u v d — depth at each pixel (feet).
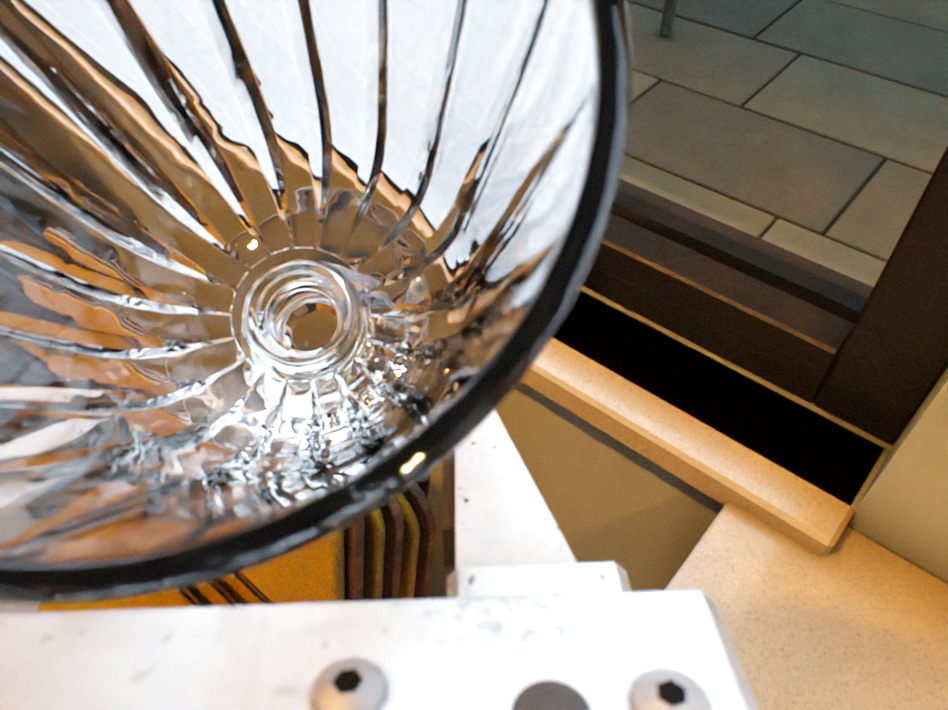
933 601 1.331
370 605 0.218
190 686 0.196
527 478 0.361
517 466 0.371
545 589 0.279
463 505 0.342
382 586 1.860
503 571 0.287
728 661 0.199
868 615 1.317
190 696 0.194
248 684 0.196
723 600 1.342
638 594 0.219
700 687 0.189
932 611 1.319
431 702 0.190
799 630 1.303
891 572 1.368
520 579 0.284
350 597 1.713
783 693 1.235
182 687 0.196
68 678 0.200
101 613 0.219
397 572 1.821
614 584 0.280
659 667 0.198
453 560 0.357
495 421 0.414
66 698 0.194
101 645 0.209
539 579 0.283
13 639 0.211
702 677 0.195
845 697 1.229
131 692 0.195
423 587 2.018
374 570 1.786
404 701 0.191
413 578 1.985
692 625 0.209
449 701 0.191
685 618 0.211
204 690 0.195
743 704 0.188
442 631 0.210
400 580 2.000
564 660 0.200
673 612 0.213
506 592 0.278
